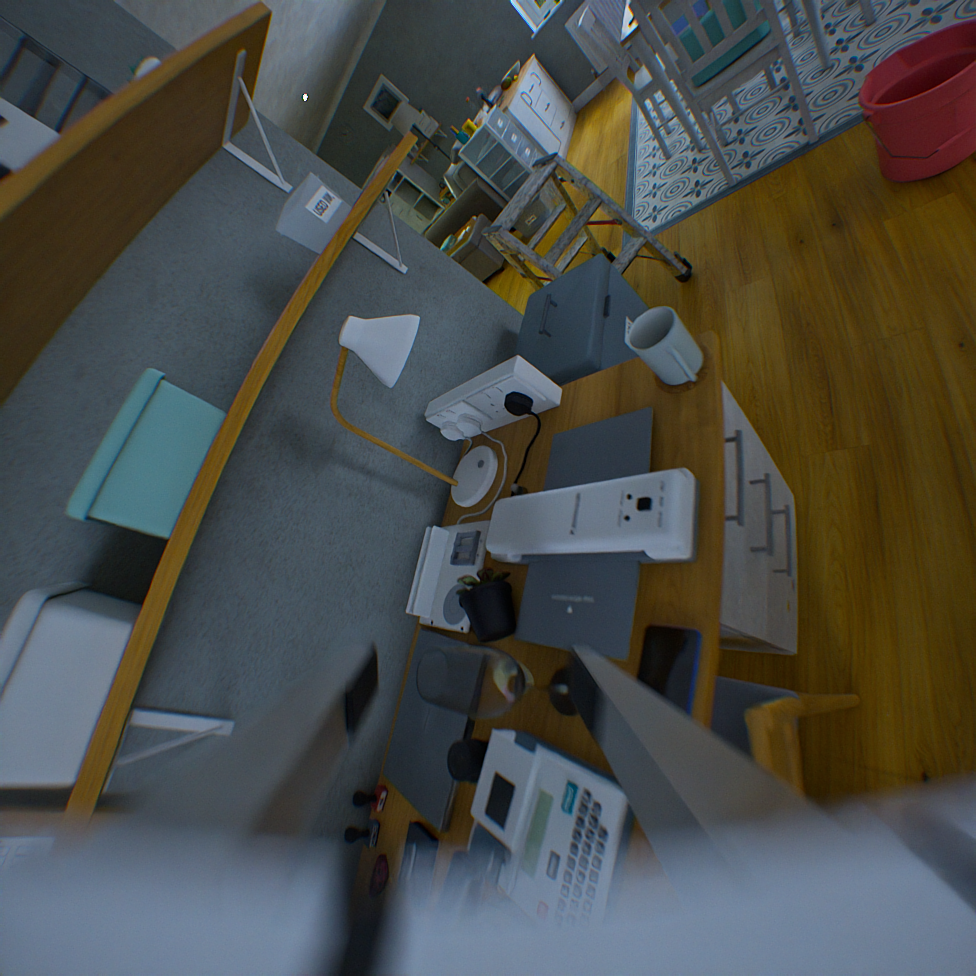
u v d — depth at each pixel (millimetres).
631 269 2021
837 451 980
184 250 645
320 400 807
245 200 729
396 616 855
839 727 750
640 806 74
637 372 665
